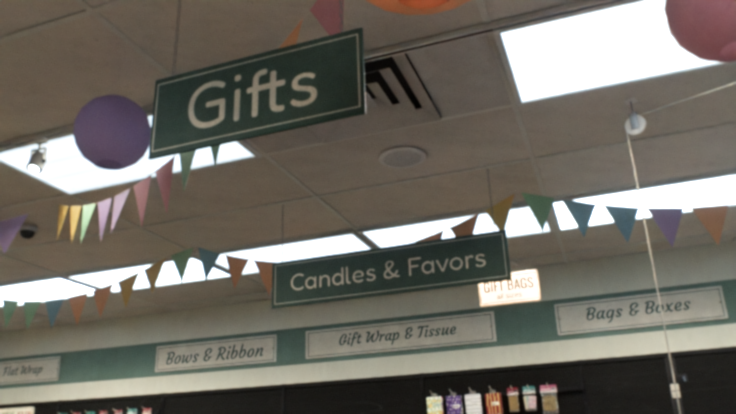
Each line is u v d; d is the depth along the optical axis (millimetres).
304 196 3840
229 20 2318
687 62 2619
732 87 2846
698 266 4938
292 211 4056
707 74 2743
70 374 6629
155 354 6354
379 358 5569
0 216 3976
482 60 2585
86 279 5245
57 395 6600
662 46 2511
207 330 6240
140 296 5880
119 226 4204
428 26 2389
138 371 6358
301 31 2391
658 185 3794
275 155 3326
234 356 6036
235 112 1845
